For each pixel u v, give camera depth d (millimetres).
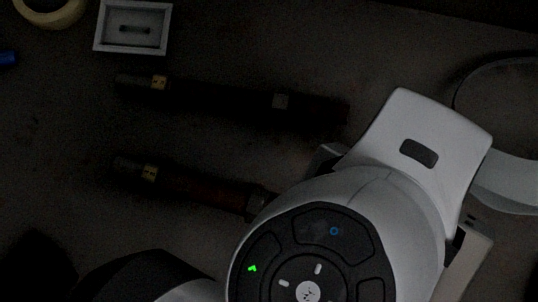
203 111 809
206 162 797
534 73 782
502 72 785
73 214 800
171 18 835
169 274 403
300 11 822
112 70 830
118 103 821
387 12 811
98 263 787
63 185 808
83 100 826
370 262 312
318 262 315
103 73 830
